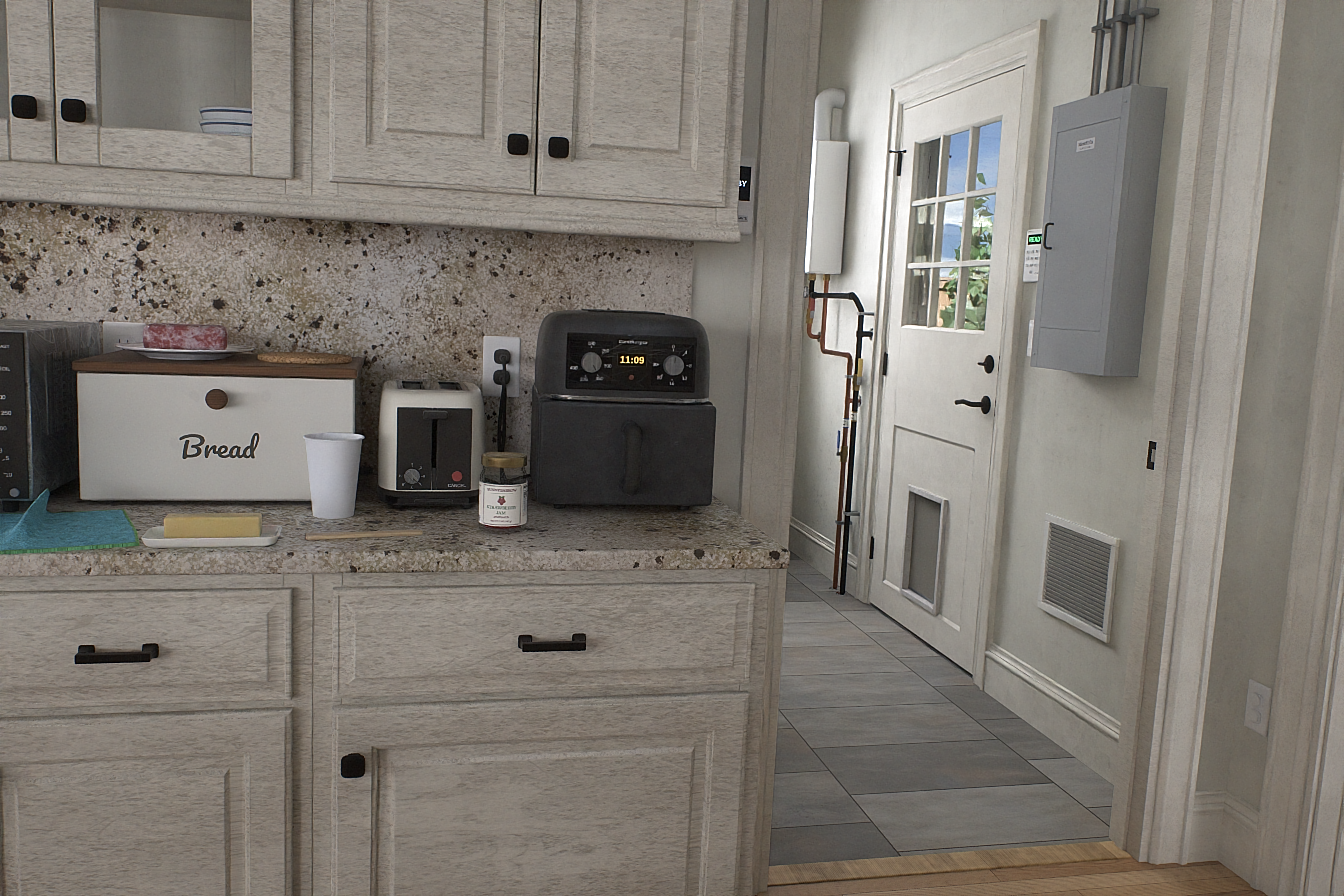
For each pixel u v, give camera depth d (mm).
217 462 1691
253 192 1646
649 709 1585
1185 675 2522
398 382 1868
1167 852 2581
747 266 2175
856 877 2449
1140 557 2595
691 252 2125
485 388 2070
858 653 4047
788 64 2123
